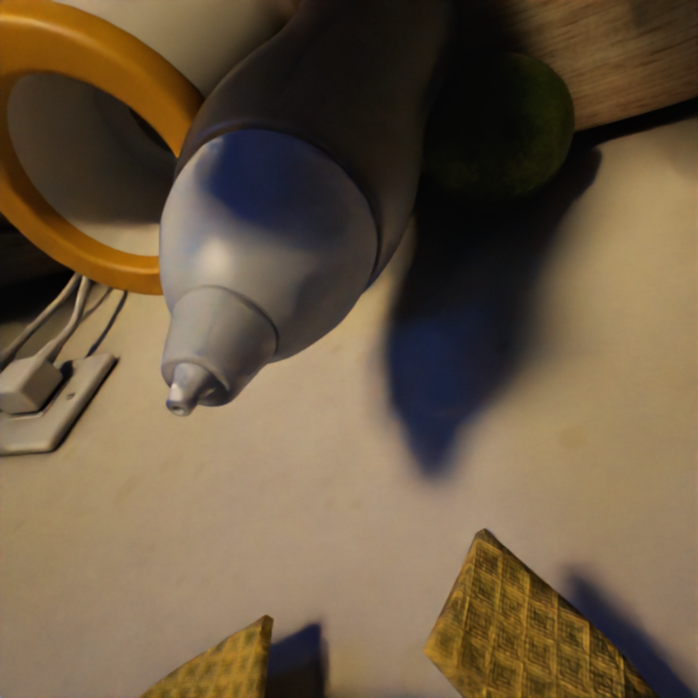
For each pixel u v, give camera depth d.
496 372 0.231
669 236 0.247
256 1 0.255
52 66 0.204
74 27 0.196
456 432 0.217
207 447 0.270
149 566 0.231
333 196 0.140
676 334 0.209
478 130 0.255
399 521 0.199
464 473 0.203
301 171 0.137
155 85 0.202
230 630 0.196
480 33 0.287
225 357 0.122
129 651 0.207
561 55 0.287
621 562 0.162
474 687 0.102
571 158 0.322
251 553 0.215
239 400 0.286
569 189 0.302
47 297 0.499
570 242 0.270
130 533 0.249
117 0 0.211
